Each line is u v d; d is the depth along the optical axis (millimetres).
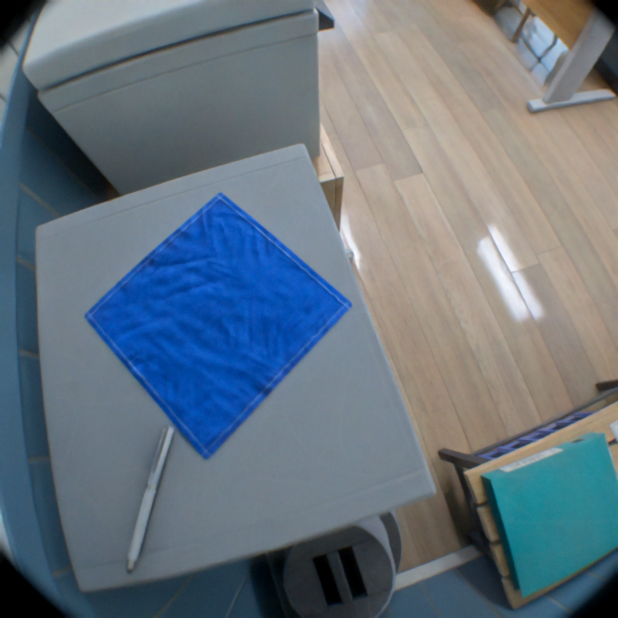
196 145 599
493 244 1462
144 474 315
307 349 349
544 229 1482
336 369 343
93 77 425
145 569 287
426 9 1993
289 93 560
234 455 320
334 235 390
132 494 309
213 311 363
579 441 765
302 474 314
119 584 283
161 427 329
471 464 922
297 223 396
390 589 748
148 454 321
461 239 1472
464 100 1729
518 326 1347
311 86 560
